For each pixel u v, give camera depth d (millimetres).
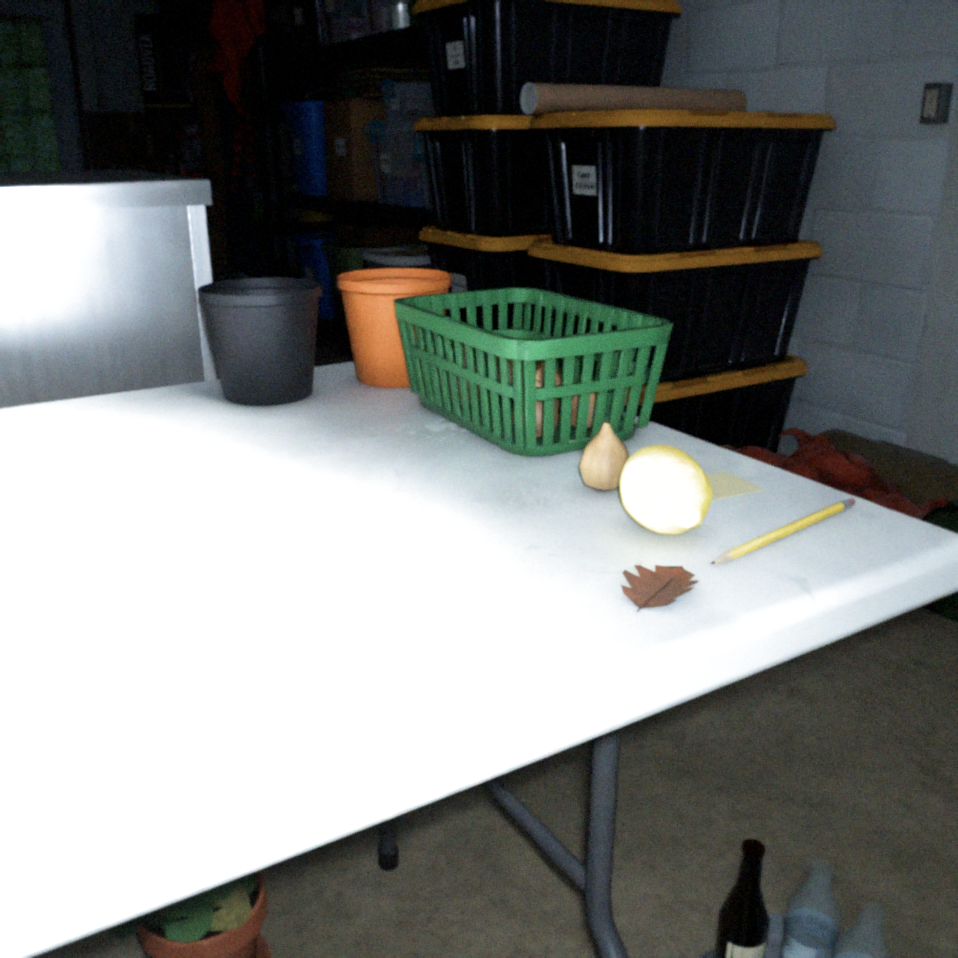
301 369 987
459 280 3081
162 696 469
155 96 6298
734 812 1465
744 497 727
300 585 587
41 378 1237
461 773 451
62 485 760
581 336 774
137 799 395
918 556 625
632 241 2420
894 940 1222
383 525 678
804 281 2756
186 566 614
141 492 744
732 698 1766
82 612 399
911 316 2597
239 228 5186
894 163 2555
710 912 1273
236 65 4678
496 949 1217
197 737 437
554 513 698
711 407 2709
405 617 547
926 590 628
